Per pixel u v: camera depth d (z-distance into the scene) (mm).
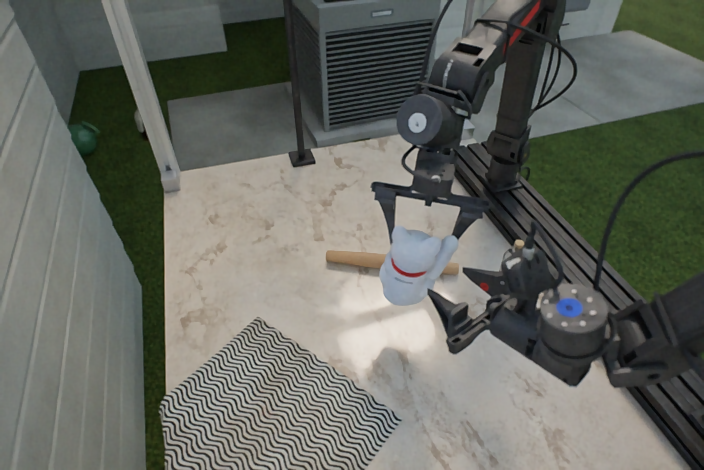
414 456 642
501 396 706
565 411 687
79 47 3336
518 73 816
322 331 799
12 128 985
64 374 948
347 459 639
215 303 847
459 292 860
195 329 804
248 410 693
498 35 620
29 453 743
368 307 837
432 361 753
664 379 471
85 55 3386
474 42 614
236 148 2611
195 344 782
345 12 2235
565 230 932
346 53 2384
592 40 3793
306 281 884
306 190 1097
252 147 2617
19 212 913
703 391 665
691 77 3255
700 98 3016
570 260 872
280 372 740
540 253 508
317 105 2699
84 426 983
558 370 486
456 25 3396
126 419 1261
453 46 616
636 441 653
